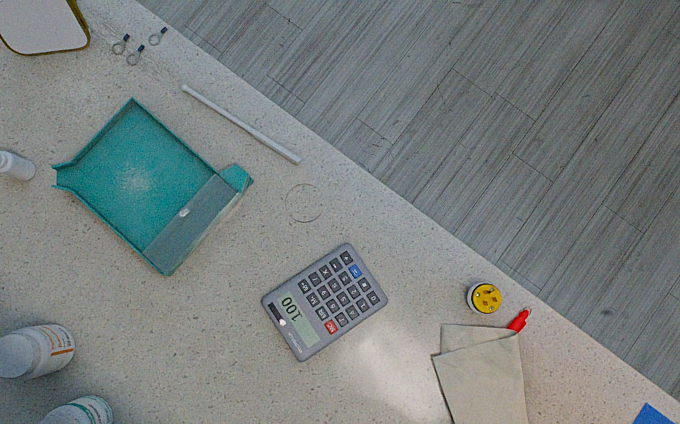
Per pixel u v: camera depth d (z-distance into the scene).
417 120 1.757
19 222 0.787
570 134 1.754
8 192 0.792
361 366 0.763
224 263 0.781
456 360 0.748
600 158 1.745
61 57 0.820
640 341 1.669
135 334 0.767
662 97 1.773
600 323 1.676
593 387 0.762
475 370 0.748
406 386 0.760
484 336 0.754
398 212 0.793
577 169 1.739
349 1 1.809
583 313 1.679
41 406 0.753
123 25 0.828
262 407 0.755
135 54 0.819
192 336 0.767
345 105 1.762
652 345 1.668
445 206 1.720
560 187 1.731
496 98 1.769
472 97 1.768
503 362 0.746
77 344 0.765
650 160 1.745
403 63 1.782
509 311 0.775
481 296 0.733
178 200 0.772
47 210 0.789
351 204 0.794
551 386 0.762
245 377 0.760
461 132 1.753
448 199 1.723
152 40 0.825
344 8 1.806
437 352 0.767
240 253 0.783
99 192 0.773
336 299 0.760
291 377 0.761
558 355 0.767
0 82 0.814
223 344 0.766
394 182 1.729
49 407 0.753
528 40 1.796
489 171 1.736
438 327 0.771
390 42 1.791
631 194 1.730
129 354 0.763
